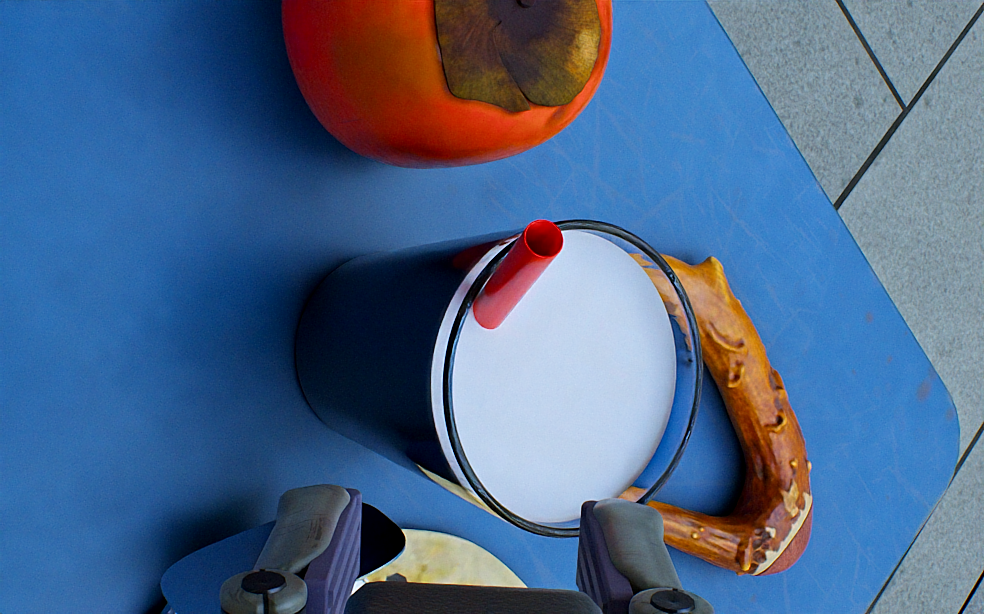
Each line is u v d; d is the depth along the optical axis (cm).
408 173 37.8
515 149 32.1
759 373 43.1
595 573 19.3
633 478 30.8
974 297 167.0
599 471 30.3
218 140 34.6
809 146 149.8
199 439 34.7
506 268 25.7
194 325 34.5
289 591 17.5
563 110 31.9
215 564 31.9
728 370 42.9
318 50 31.7
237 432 35.3
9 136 31.8
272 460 35.9
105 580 33.5
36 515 32.5
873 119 155.4
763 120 45.3
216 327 34.8
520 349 29.0
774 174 45.7
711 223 44.2
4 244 31.8
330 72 31.6
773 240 45.8
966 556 168.4
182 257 34.3
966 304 166.2
